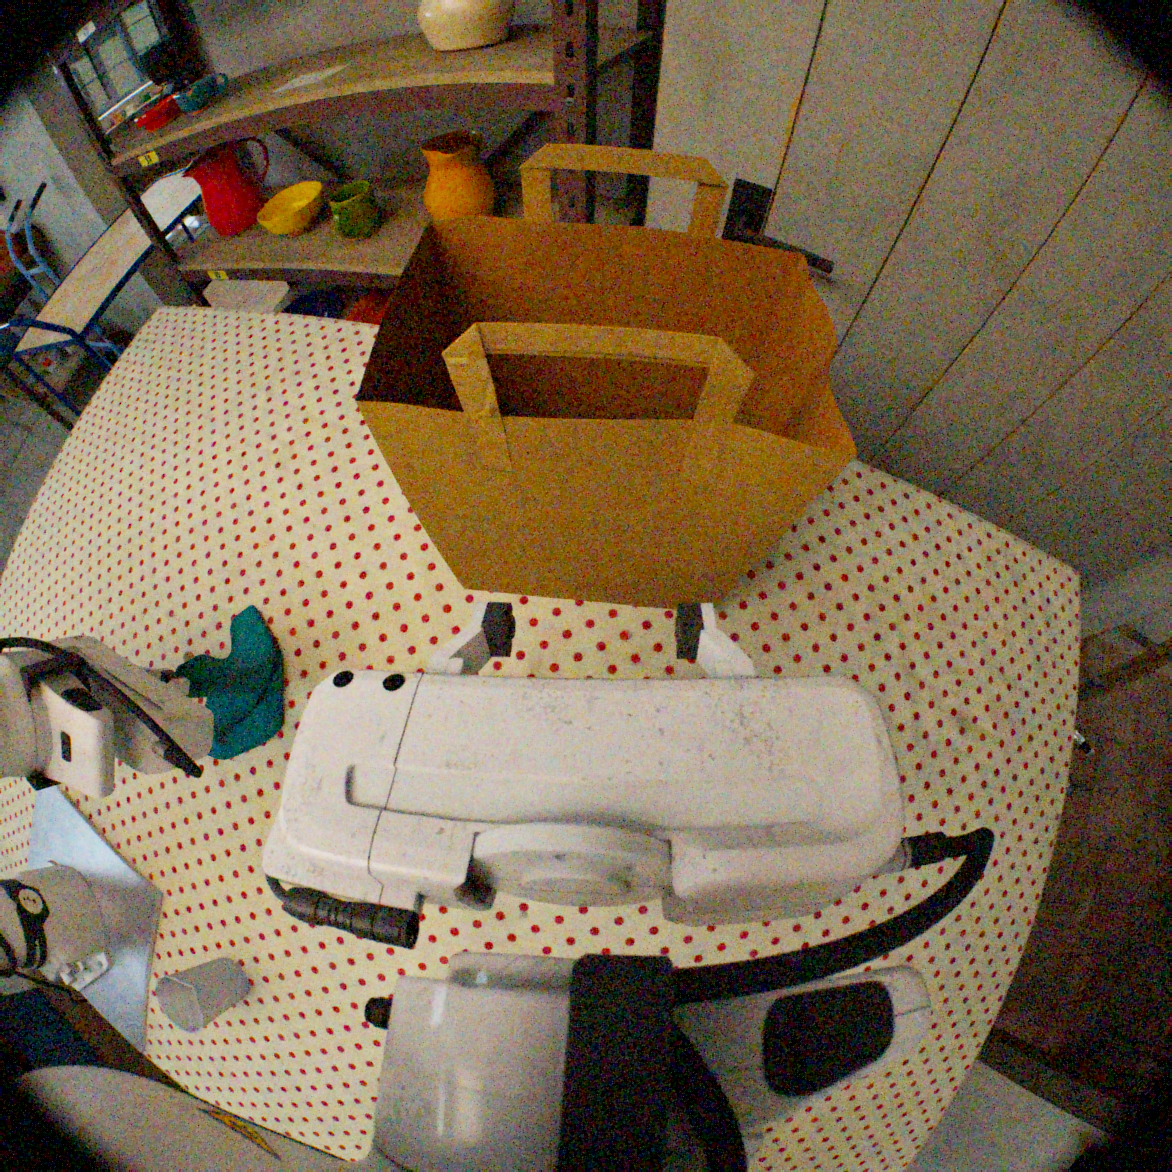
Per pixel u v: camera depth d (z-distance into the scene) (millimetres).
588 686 164
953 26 171
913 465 741
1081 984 929
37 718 188
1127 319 312
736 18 264
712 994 70
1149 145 132
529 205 272
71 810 409
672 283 327
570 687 164
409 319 294
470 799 137
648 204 525
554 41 313
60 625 502
